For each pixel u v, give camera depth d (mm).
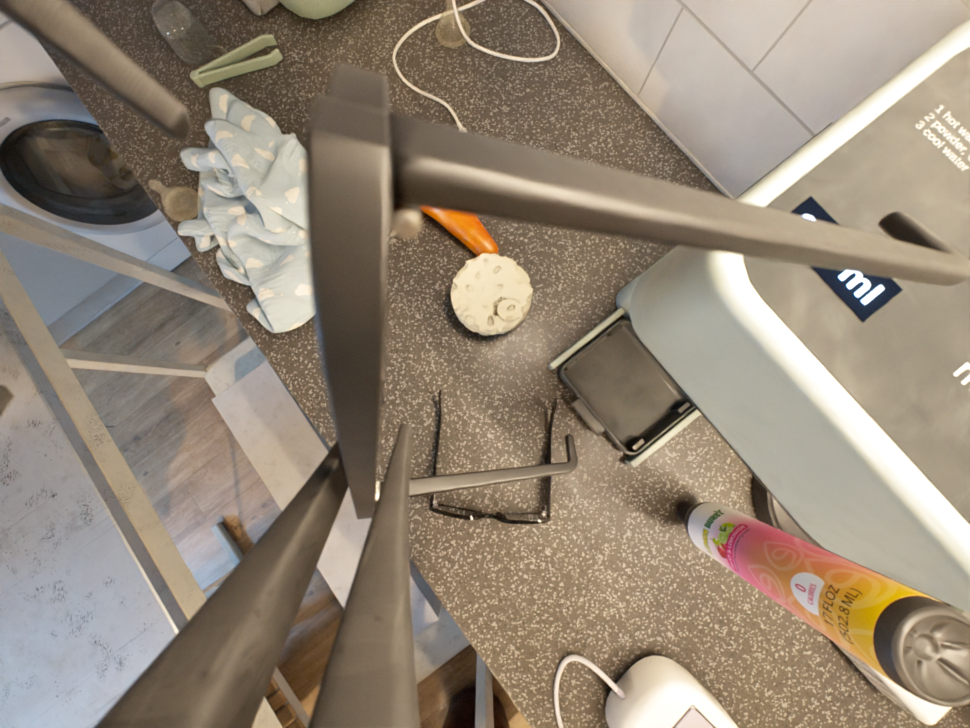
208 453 1322
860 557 140
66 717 343
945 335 104
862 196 109
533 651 367
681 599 366
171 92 449
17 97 752
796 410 116
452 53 438
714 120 364
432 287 410
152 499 1314
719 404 152
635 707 320
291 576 67
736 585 365
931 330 104
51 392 388
